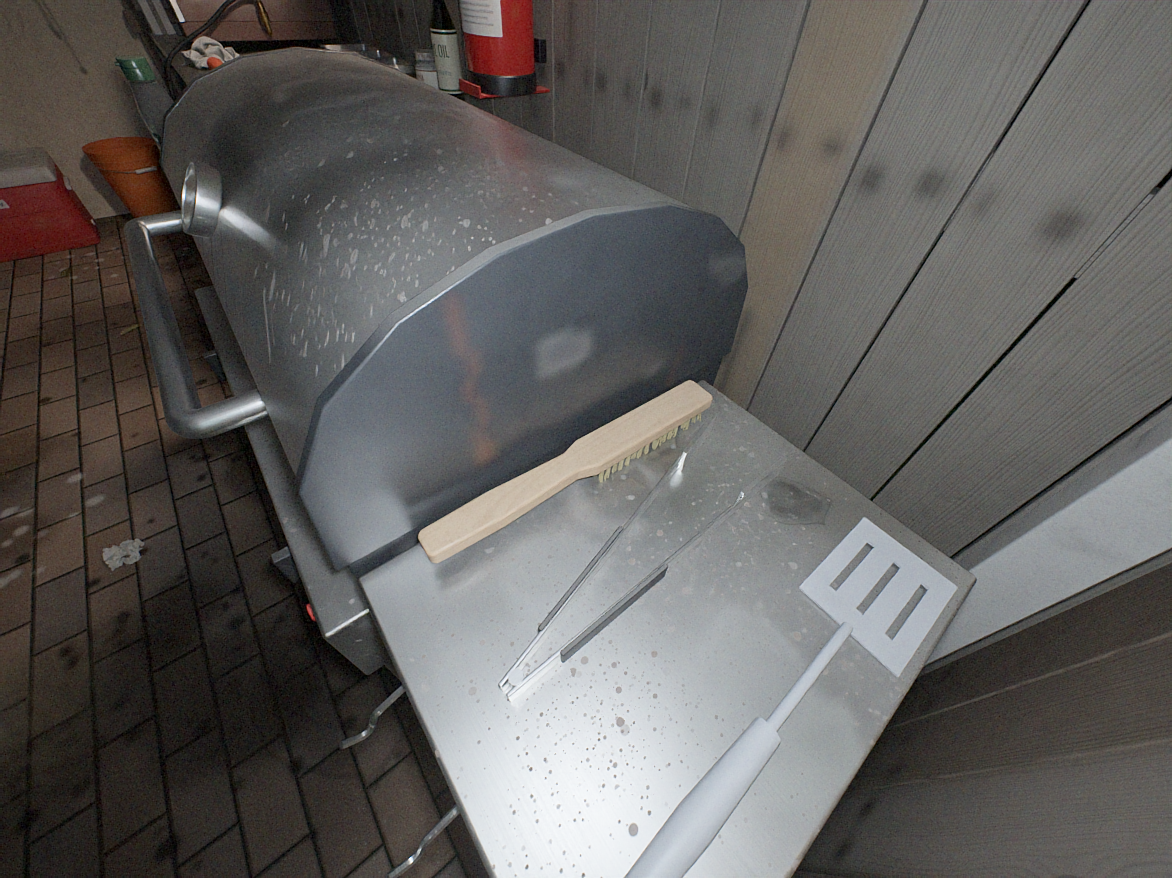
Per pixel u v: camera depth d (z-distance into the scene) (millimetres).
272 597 1131
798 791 258
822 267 695
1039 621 666
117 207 2507
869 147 581
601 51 846
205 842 822
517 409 335
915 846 503
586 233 275
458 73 1099
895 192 580
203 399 1586
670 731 275
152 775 882
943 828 488
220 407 322
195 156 466
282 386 280
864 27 534
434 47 1059
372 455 272
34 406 1518
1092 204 453
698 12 677
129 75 627
